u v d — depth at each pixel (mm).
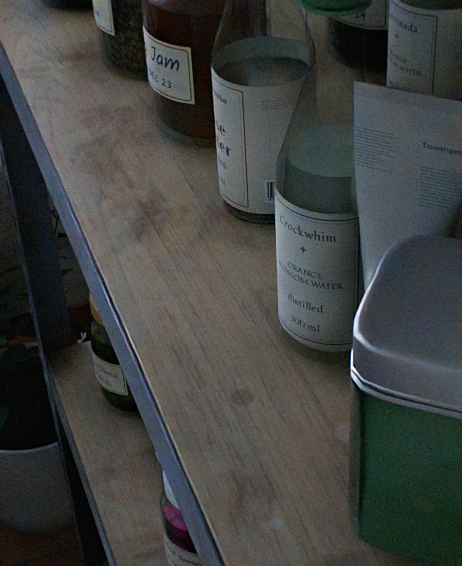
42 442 1731
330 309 600
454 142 513
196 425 596
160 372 627
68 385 1278
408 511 508
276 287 677
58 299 1288
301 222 573
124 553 1102
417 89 754
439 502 498
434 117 509
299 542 537
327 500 555
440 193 533
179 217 733
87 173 776
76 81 870
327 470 569
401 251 508
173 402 610
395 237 552
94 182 768
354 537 538
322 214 564
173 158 785
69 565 1780
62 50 908
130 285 685
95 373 1232
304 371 623
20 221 1215
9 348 1703
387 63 774
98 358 1200
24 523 1799
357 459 505
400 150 528
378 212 552
